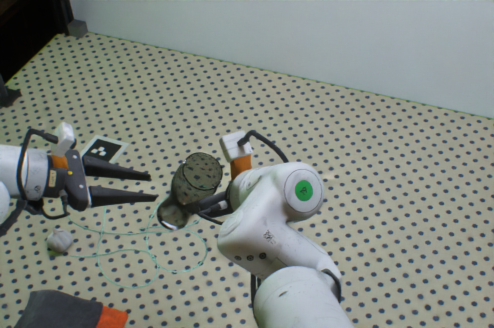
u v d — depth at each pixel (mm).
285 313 738
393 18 1755
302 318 717
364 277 1504
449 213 1613
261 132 1833
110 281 1528
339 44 1864
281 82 1969
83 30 2162
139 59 2076
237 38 1982
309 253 944
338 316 724
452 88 1815
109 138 1846
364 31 1810
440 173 1700
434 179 1688
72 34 2167
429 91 1847
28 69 2070
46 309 1421
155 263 1556
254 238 911
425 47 1771
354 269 1520
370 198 1657
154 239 1605
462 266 1511
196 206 1137
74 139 1108
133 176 1226
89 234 1625
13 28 2485
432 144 1770
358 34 1822
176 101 1936
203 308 1472
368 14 1775
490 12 1648
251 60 2012
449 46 1744
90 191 1142
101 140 1843
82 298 1439
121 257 1575
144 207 1674
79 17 2166
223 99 1932
